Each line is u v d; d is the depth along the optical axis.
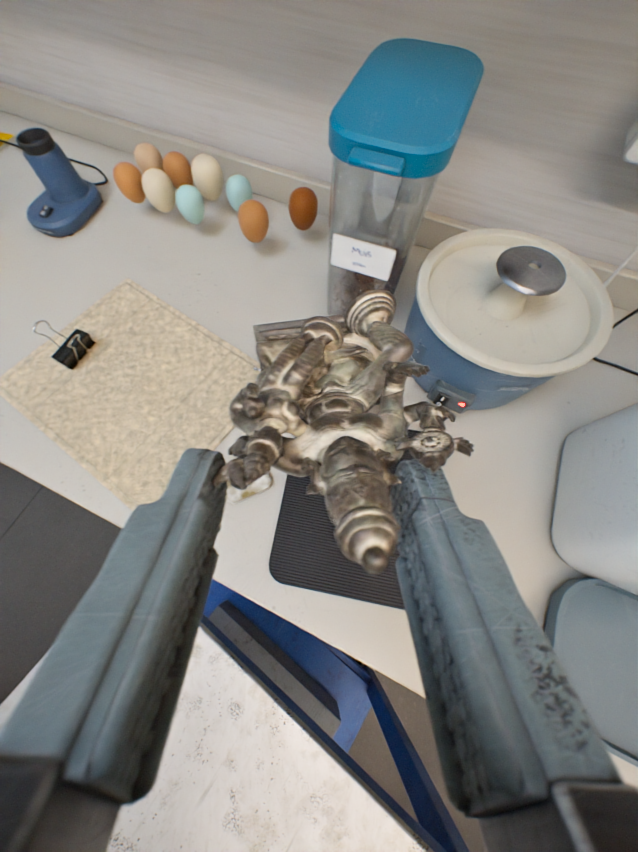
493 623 0.059
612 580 0.310
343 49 0.387
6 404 0.421
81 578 1.127
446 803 0.909
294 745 0.356
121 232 0.547
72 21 0.493
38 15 0.508
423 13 0.338
